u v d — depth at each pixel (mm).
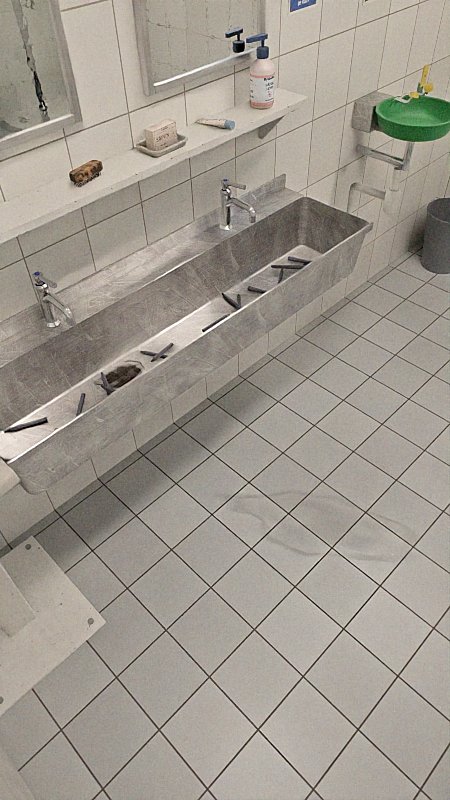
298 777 1517
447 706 1620
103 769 1545
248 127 1634
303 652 1737
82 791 1513
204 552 1979
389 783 1500
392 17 2051
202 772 1532
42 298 1509
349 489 2135
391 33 2095
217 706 1642
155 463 2253
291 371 2583
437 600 1832
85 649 1767
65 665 1736
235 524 2051
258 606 1840
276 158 1994
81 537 2037
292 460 2238
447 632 1762
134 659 1741
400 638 1755
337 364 2603
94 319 1623
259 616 1818
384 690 1655
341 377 2545
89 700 1666
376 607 1824
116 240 1669
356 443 2284
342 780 1508
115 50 1366
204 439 2328
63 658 1741
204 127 1622
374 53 2084
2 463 1267
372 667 1700
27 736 1607
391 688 1658
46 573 1936
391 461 2217
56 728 1618
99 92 1392
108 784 1521
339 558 1945
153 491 2162
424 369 2560
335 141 2191
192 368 1601
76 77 1332
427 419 2357
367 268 2964
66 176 1440
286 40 1742
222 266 1905
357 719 1606
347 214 1950
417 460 2216
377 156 2260
